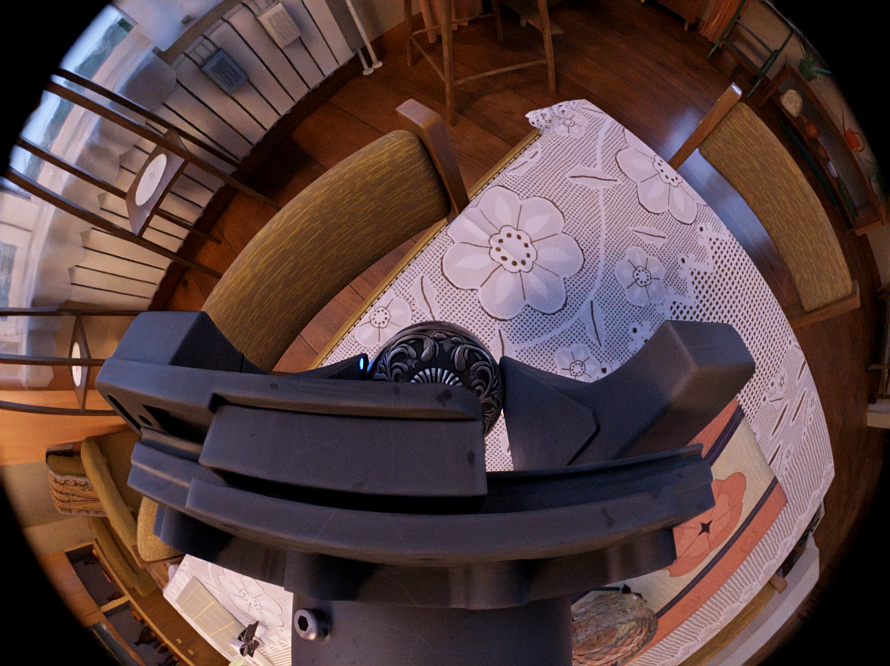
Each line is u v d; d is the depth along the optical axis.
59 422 0.619
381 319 0.304
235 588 0.312
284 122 1.126
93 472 0.688
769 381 0.244
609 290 0.280
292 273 0.363
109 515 0.655
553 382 0.093
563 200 0.290
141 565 0.321
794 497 0.213
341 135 1.155
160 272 1.021
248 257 0.317
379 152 0.303
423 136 0.301
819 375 0.791
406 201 0.374
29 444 0.359
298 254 0.347
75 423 0.739
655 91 0.999
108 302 0.813
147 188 0.574
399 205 0.374
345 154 1.144
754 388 0.249
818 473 0.203
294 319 0.429
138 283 0.933
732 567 0.223
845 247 0.740
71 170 0.319
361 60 1.081
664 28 0.997
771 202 0.325
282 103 0.961
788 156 0.233
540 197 0.294
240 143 0.956
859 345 0.683
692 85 0.970
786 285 0.868
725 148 0.341
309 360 1.105
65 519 0.719
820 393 0.780
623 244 0.280
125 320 1.036
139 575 0.786
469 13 1.074
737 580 0.217
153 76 0.409
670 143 0.983
